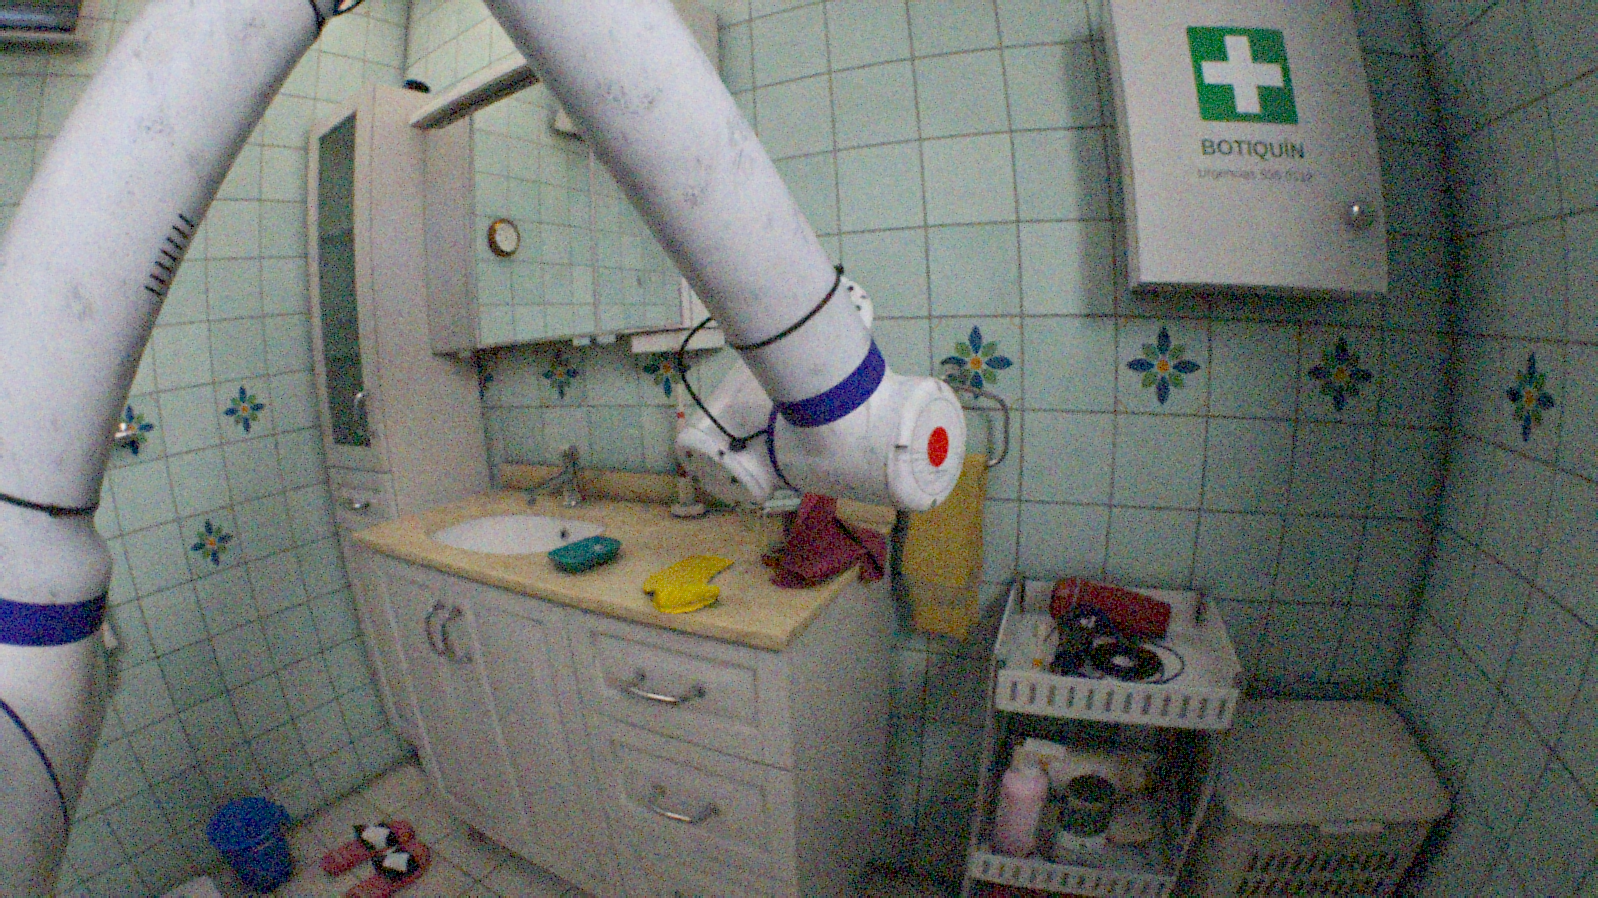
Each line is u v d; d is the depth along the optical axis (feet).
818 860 2.860
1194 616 2.816
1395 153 1.958
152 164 0.691
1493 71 1.229
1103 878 2.291
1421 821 1.537
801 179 3.441
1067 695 2.253
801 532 2.826
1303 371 2.449
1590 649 0.921
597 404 4.421
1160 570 2.965
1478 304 1.742
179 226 0.805
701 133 1.021
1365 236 1.816
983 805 2.516
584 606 2.721
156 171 0.703
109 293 0.689
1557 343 1.198
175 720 3.304
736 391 1.798
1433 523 2.183
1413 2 1.642
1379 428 2.287
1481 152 1.494
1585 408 1.052
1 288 0.523
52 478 0.643
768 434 1.649
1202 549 2.842
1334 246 1.897
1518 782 1.138
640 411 4.267
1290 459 2.551
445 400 4.676
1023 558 3.301
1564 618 1.097
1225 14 1.865
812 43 3.225
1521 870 0.933
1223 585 2.812
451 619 3.407
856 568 2.957
